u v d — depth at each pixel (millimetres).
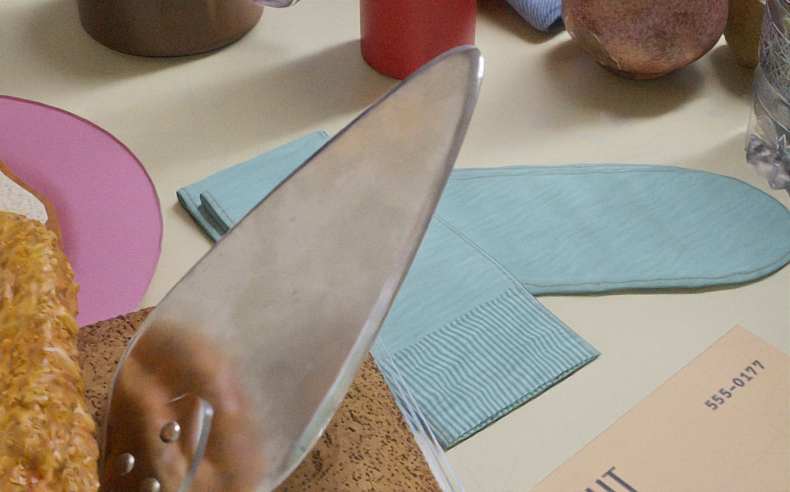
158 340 251
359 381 276
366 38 537
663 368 404
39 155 466
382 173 243
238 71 543
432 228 446
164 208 467
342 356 227
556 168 485
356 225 240
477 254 436
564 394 395
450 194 469
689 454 375
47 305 220
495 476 368
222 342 242
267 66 547
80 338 274
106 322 281
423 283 423
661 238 449
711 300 431
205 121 512
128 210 437
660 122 517
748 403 391
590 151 500
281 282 242
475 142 503
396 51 528
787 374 401
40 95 526
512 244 446
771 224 457
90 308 398
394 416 276
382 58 534
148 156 492
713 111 524
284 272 243
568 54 558
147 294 429
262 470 223
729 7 531
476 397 388
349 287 234
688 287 432
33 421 198
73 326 222
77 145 468
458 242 441
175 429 234
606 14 504
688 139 507
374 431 261
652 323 421
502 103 526
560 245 445
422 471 265
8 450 195
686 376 400
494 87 536
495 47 562
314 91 531
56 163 462
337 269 237
